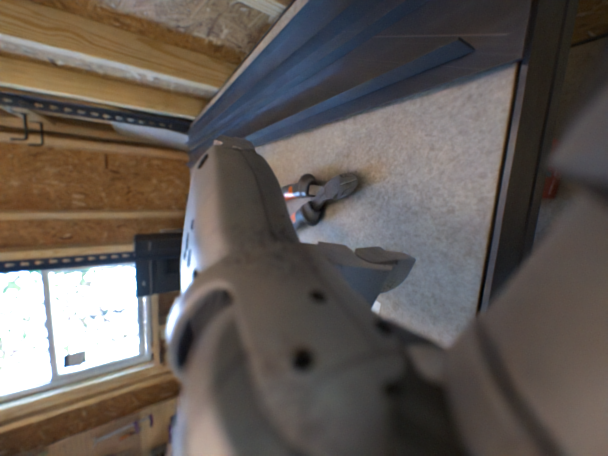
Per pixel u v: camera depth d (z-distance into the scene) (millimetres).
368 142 233
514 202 153
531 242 180
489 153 152
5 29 494
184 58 660
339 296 59
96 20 560
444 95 173
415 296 197
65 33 538
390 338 54
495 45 140
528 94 141
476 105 157
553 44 152
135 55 606
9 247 1403
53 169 1462
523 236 172
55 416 1639
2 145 1344
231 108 524
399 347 53
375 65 215
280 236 89
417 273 195
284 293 56
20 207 1414
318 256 77
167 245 1453
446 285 176
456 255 170
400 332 60
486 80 152
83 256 997
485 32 146
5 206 1382
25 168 1401
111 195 1623
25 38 510
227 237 82
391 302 217
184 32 588
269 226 90
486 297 155
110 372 1698
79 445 1593
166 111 998
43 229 1477
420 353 50
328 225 289
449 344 176
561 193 420
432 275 185
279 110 368
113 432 1658
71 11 534
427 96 184
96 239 1616
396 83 196
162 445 1872
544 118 161
